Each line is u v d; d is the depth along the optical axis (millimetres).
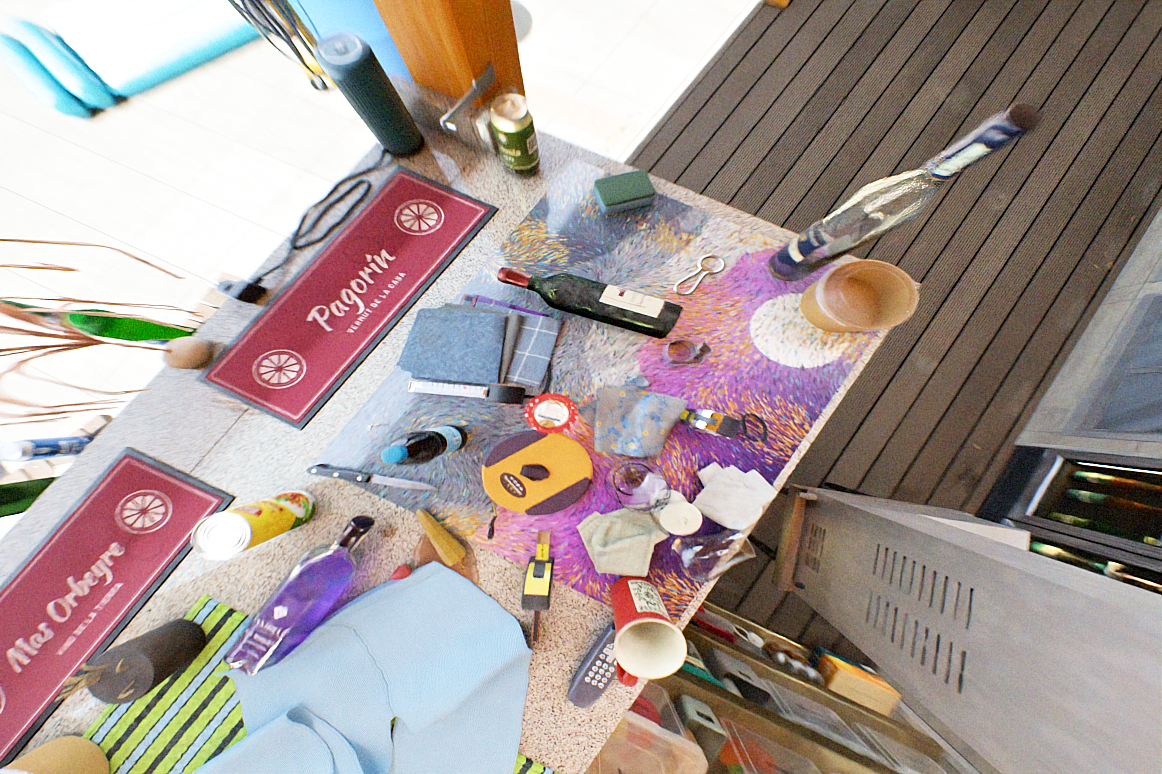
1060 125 1600
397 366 517
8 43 1495
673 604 476
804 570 877
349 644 467
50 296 1494
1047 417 1380
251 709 454
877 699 1147
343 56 409
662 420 479
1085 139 1590
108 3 1571
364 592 479
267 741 432
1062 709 422
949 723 521
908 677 590
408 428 506
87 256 1517
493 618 472
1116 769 375
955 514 897
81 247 1523
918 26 1665
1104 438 1198
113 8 1552
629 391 483
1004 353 1464
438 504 492
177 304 1490
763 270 536
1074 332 1477
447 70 463
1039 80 1628
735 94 1621
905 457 1411
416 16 404
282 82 1626
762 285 533
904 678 595
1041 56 1644
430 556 484
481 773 445
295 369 513
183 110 1607
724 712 791
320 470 485
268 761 441
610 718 459
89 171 1568
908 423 1428
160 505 489
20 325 1478
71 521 486
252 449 503
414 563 483
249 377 512
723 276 535
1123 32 1662
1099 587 464
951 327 1479
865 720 1010
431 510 491
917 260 1518
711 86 1626
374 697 453
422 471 498
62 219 1539
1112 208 1552
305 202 1550
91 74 1542
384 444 503
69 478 498
